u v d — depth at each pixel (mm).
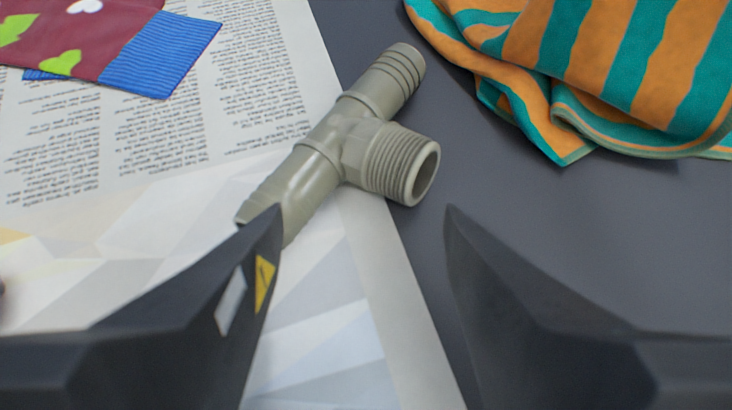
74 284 155
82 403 50
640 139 175
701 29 148
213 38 224
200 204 171
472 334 106
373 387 134
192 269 90
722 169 171
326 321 145
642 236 157
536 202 166
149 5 236
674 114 159
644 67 157
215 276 87
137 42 217
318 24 227
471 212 165
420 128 188
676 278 149
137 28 223
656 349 51
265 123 192
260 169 179
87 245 163
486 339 97
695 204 163
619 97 164
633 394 52
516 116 175
